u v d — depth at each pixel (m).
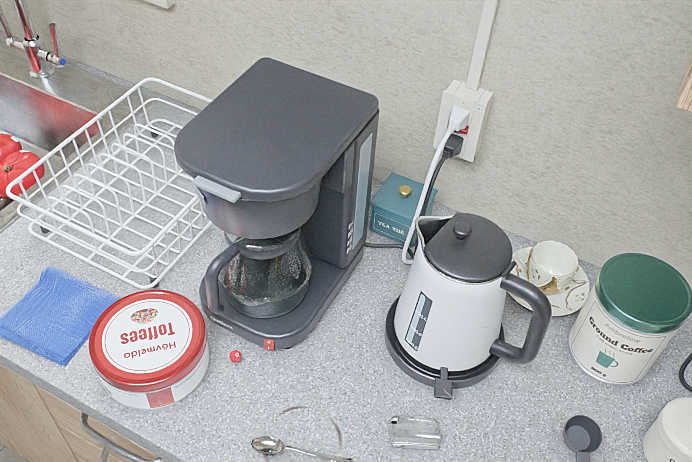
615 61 0.923
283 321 1.017
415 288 0.930
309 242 1.079
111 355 0.931
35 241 1.149
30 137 1.547
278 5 1.135
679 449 0.869
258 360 1.016
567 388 1.009
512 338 1.063
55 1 1.404
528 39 0.962
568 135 1.032
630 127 0.975
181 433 0.934
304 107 0.895
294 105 0.897
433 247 0.888
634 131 0.977
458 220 0.921
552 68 0.974
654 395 1.008
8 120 1.548
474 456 0.932
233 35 1.228
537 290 0.867
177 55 1.334
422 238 0.909
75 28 1.430
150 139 1.302
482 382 1.009
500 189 1.165
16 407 1.355
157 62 1.376
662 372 1.035
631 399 1.001
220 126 0.861
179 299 0.998
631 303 0.923
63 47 1.493
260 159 0.824
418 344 0.969
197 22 1.249
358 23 1.082
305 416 0.959
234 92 0.909
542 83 0.997
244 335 1.021
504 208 1.189
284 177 0.805
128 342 0.946
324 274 1.080
